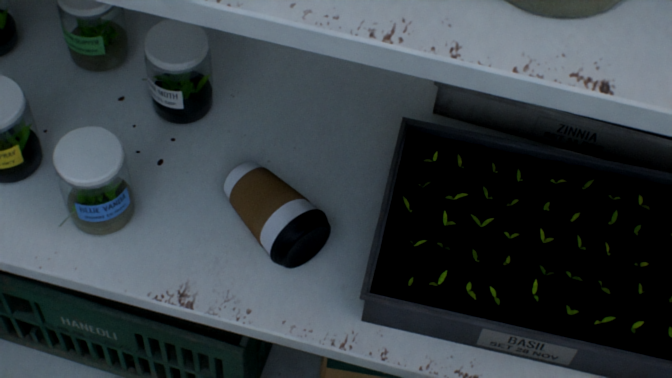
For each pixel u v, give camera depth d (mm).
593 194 974
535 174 983
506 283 913
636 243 943
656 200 974
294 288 950
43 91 1065
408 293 904
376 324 932
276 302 941
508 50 570
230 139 1043
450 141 1001
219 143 1039
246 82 1086
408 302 886
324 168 1028
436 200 960
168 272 953
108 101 1062
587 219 954
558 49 572
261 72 1095
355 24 575
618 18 588
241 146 1039
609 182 981
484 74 565
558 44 574
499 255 931
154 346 1353
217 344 1152
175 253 965
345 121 1063
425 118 1071
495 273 918
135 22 1126
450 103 1053
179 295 940
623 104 556
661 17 590
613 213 951
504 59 566
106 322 1188
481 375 911
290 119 1061
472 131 997
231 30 591
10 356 1343
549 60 567
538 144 1059
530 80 560
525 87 565
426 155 989
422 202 957
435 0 589
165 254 963
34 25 1116
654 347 886
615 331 892
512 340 897
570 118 1011
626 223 956
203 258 963
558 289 913
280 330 925
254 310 935
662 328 895
